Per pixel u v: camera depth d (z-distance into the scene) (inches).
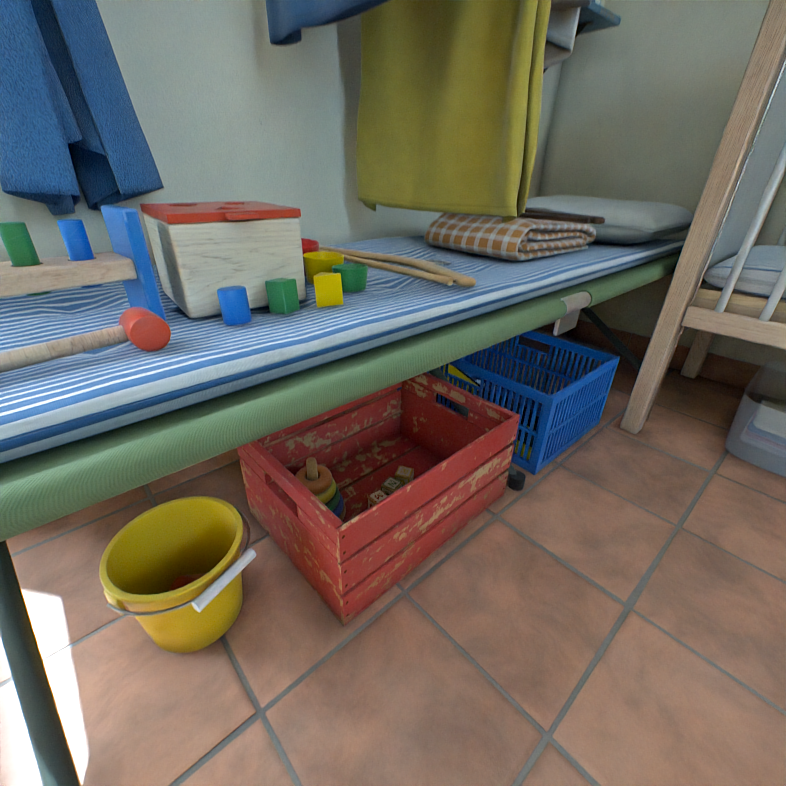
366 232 44.00
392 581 25.34
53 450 11.64
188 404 13.56
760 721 19.63
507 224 33.09
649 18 47.08
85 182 25.73
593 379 36.54
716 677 21.32
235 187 33.58
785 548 28.97
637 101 50.25
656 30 46.94
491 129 28.22
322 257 27.24
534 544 29.02
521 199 27.85
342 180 39.81
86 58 21.09
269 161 34.61
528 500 32.80
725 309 34.24
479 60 26.74
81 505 10.20
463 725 19.29
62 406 11.23
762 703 20.30
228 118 31.42
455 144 29.85
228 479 34.38
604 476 35.63
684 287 34.38
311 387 14.25
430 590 25.52
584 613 24.38
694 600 25.27
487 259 35.73
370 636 22.95
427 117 30.99
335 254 27.01
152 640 22.49
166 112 28.75
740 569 27.33
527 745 18.65
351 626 23.44
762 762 18.25
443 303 20.87
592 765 18.09
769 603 25.18
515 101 25.01
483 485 29.62
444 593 25.35
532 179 60.40
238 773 17.64
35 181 20.97
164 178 30.11
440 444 36.33
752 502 33.05
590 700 20.32
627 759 18.29
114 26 25.45
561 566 27.31
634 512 31.85
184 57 28.29
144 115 28.01
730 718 19.72
